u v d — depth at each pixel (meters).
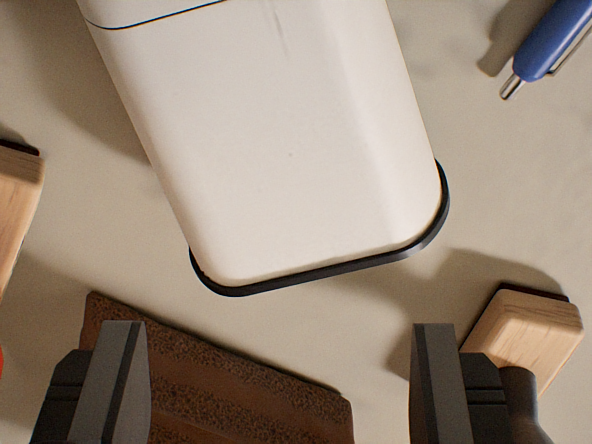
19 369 0.412
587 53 0.330
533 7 0.320
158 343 0.387
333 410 0.415
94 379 0.191
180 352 0.390
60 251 0.375
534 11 0.321
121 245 0.374
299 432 0.398
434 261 0.383
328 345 0.408
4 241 0.346
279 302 0.393
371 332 0.405
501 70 0.334
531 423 0.376
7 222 0.341
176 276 0.384
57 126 0.342
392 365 0.417
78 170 0.353
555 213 0.371
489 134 0.349
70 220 0.366
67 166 0.352
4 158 0.335
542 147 0.353
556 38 0.315
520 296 0.385
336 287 0.390
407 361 0.416
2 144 0.342
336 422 0.412
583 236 0.378
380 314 0.399
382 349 0.411
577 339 0.384
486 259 0.383
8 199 0.335
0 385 0.417
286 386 0.409
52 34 0.320
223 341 0.405
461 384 0.190
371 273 0.386
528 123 0.347
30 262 0.377
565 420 0.442
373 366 0.417
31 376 0.415
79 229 0.369
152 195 0.360
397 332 0.405
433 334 0.203
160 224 0.368
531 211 0.370
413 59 0.330
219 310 0.395
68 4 0.314
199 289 0.388
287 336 0.405
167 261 0.379
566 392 0.431
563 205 0.369
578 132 0.349
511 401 0.383
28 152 0.344
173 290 0.388
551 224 0.374
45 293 0.387
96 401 0.186
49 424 0.187
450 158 0.355
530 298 0.386
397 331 0.405
